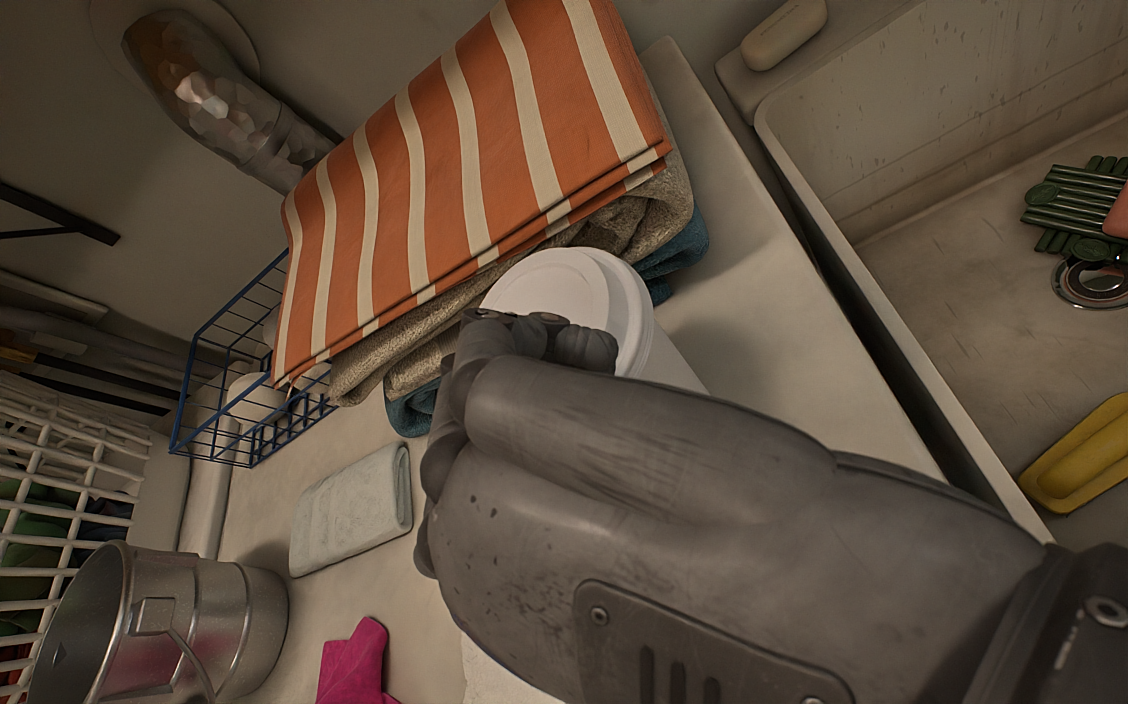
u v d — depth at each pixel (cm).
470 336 11.6
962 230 66.8
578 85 28.5
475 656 32.4
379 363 34.6
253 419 57.4
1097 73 56.6
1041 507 53.1
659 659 7.5
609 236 29.9
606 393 8.4
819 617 6.4
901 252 70.1
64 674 41.6
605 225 29.5
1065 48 53.4
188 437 53.1
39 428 67.6
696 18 56.5
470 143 33.4
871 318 44.9
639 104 25.5
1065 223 58.9
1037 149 64.4
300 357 35.4
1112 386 53.4
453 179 32.8
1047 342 57.7
